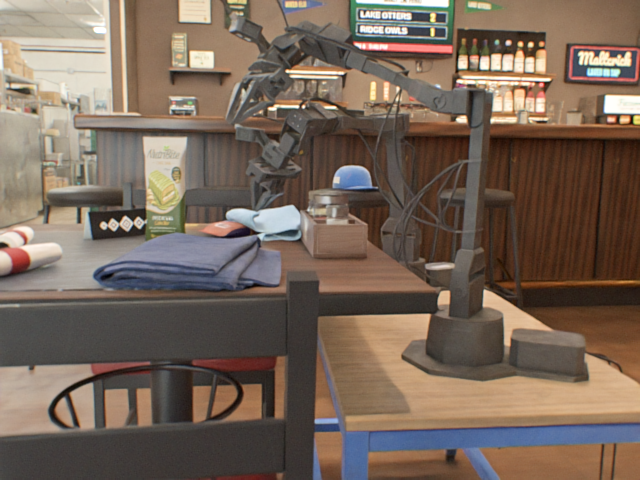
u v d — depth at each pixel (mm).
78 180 12565
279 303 465
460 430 845
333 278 863
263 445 494
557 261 3856
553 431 859
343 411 855
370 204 2734
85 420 2167
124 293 755
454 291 1022
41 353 442
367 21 5647
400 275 891
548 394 924
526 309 3821
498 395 918
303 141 1213
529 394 923
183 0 5501
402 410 859
